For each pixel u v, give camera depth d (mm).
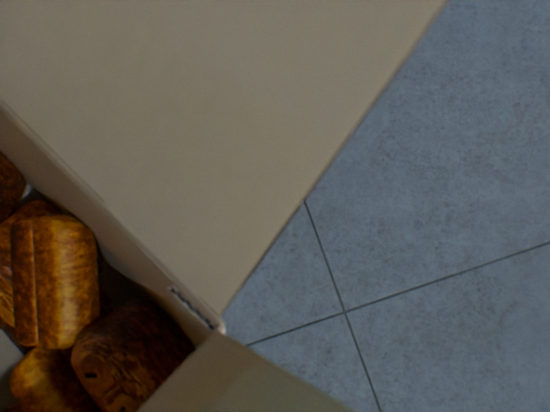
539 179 737
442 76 764
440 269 705
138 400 501
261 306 685
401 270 702
